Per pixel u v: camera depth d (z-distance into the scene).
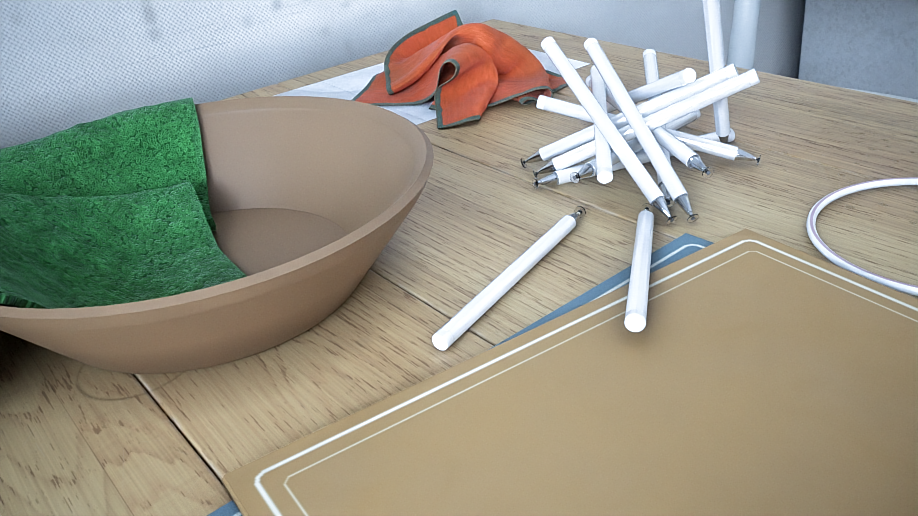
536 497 0.297
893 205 0.474
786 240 0.452
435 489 0.305
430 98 0.693
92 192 0.498
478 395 0.349
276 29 0.804
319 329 0.421
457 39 0.710
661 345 0.367
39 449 0.360
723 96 0.500
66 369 0.412
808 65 1.330
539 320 0.401
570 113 0.559
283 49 0.815
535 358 0.367
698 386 0.340
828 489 0.287
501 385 0.353
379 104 0.710
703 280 0.409
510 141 0.613
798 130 0.580
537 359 0.367
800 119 0.597
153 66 0.744
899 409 0.318
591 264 0.450
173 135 0.534
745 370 0.346
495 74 0.699
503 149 0.602
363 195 0.491
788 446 0.306
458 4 0.925
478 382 0.357
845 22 1.258
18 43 0.674
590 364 0.360
